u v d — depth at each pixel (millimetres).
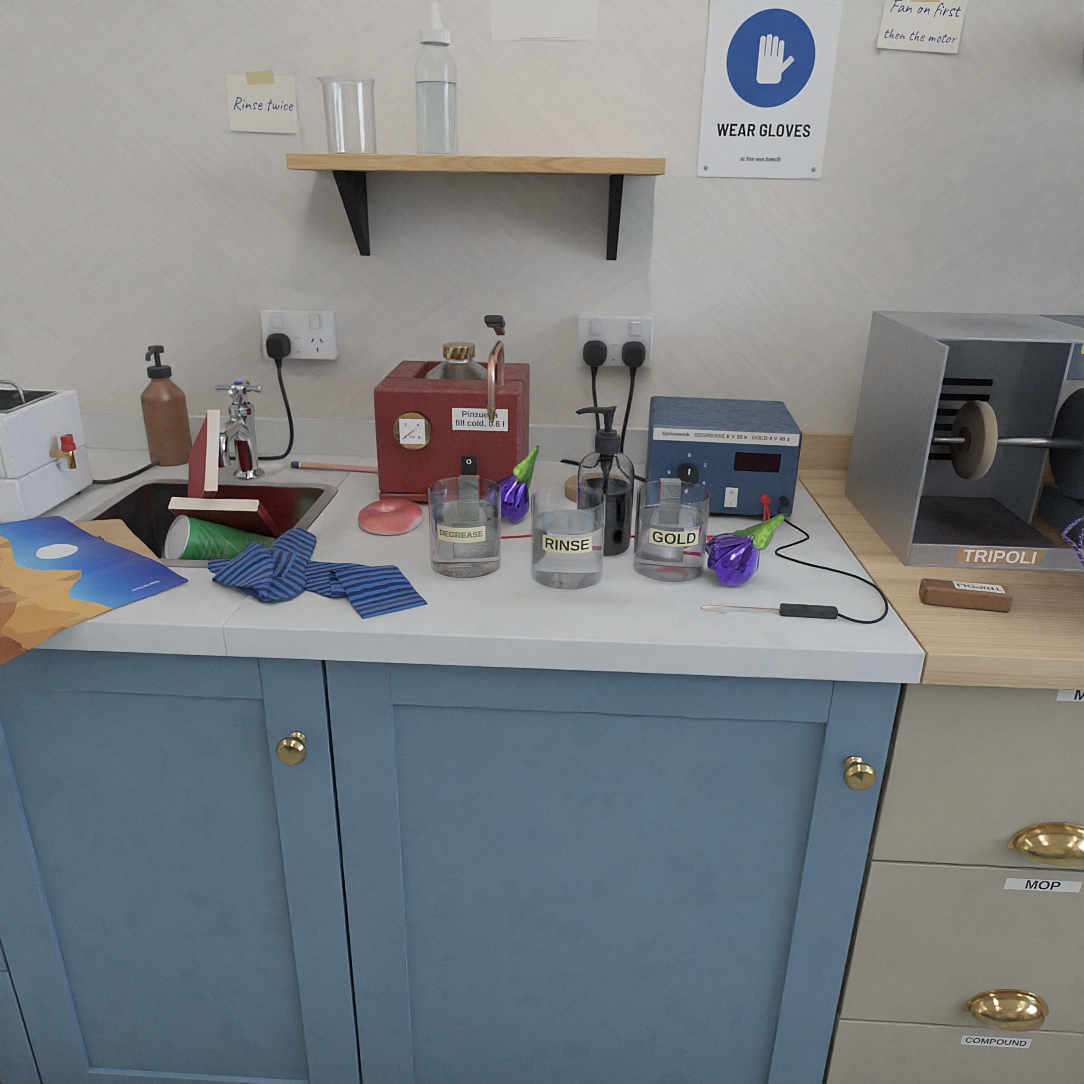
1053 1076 1105
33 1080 1215
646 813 996
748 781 972
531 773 984
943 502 1254
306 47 1233
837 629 895
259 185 1305
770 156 1251
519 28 1209
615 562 1047
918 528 1156
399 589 956
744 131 1241
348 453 1440
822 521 1187
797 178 1262
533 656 876
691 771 971
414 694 944
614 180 1162
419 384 1176
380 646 882
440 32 1129
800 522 1182
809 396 1379
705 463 1159
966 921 1019
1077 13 1167
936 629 898
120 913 1098
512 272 1333
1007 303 1310
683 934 1061
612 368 1379
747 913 1043
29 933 1109
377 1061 1163
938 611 936
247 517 1169
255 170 1298
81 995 1158
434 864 1041
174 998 1150
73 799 1034
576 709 940
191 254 1349
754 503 1172
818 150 1245
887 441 1119
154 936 1110
